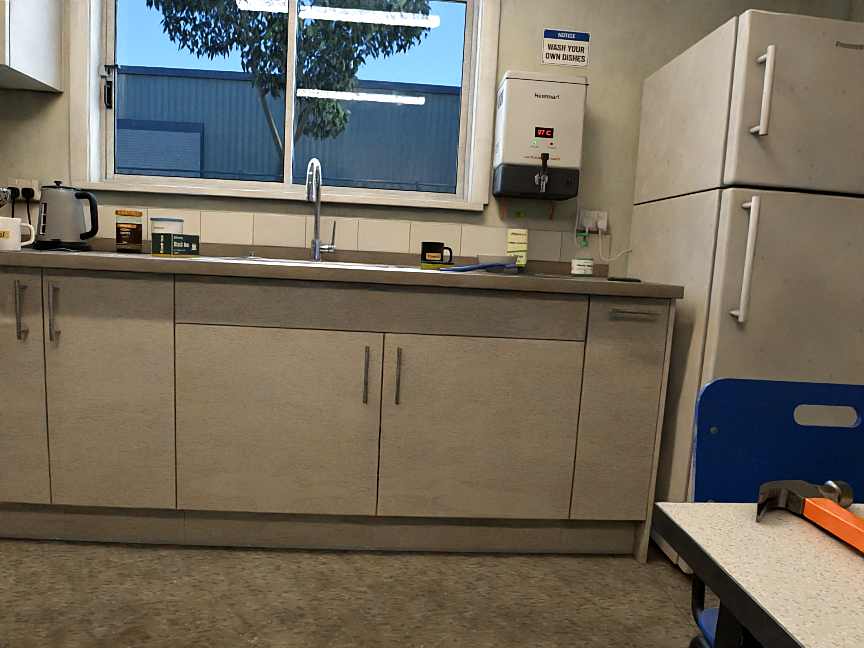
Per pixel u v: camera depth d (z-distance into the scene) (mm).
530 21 2099
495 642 1375
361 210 2151
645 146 2064
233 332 1605
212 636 1335
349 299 1613
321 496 1683
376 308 1621
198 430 1635
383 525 1775
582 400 1694
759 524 500
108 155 2144
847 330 1582
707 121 1641
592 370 1684
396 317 1627
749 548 455
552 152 1979
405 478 1692
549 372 1676
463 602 1532
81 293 1565
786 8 2148
